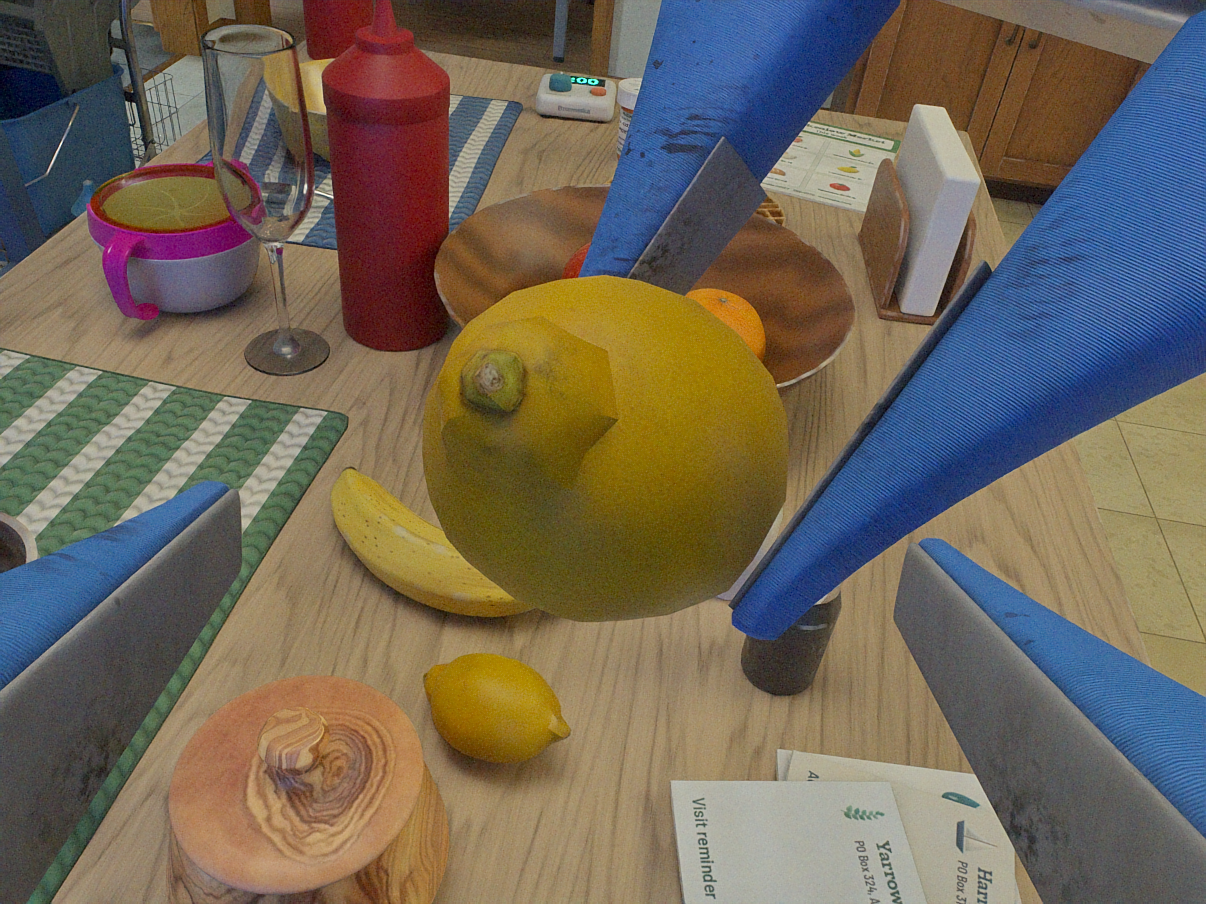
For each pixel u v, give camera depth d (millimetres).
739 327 661
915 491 128
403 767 377
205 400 658
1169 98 121
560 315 120
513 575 124
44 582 78
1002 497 661
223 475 604
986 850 453
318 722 361
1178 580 1727
